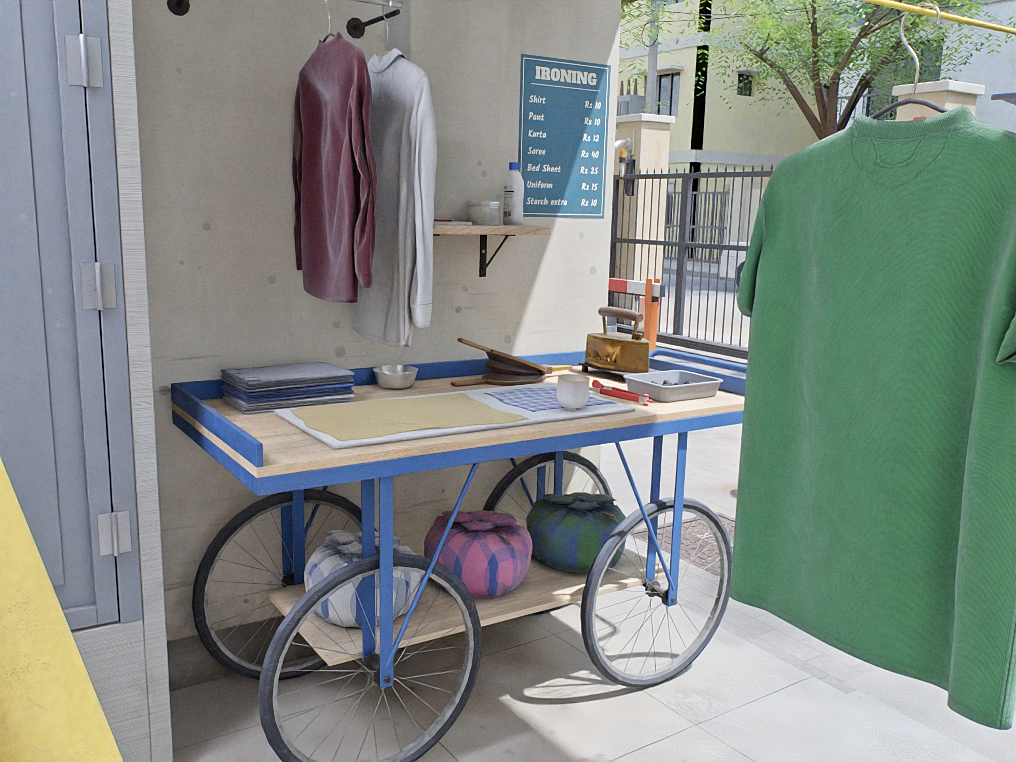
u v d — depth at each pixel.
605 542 2.518
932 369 1.111
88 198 1.912
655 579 2.724
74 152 1.883
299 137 2.451
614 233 9.956
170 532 2.535
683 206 9.014
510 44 2.832
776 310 1.304
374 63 2.370
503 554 2.503
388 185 2.382
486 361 2.946
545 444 2.243
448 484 3.000
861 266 1.175
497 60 2.817
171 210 2.384
